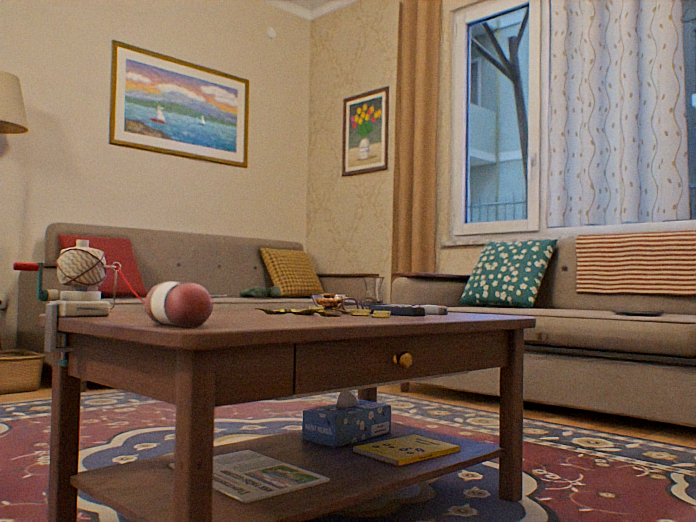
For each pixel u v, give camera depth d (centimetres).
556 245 321.6
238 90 466.1
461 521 139.6
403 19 426.7
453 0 415.7
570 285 313.5
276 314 145.3
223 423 234.1
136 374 105.9
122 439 207.9
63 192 377.6
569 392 249.2
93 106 390.9
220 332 90.9
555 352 257.5
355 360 116.9
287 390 105.7
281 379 104.9
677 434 230.6
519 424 154.7
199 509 91.8
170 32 428.6
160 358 100.4
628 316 240.4
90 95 389.7
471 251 398.6
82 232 361.5
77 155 383.7
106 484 121.7
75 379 127.7
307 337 102.4
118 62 401.6
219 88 454.5
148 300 101.0
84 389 297.7
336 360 113.5
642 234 290.7
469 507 148.7
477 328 136.6
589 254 306.4
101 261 122.3
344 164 481.2
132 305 310.9
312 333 103.1
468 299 324.0
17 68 360.4
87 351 120.3
